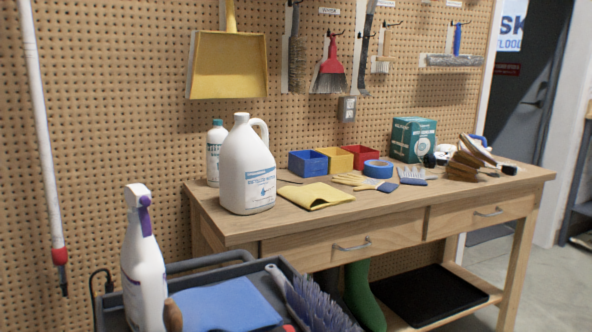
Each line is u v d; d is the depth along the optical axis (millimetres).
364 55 1648
